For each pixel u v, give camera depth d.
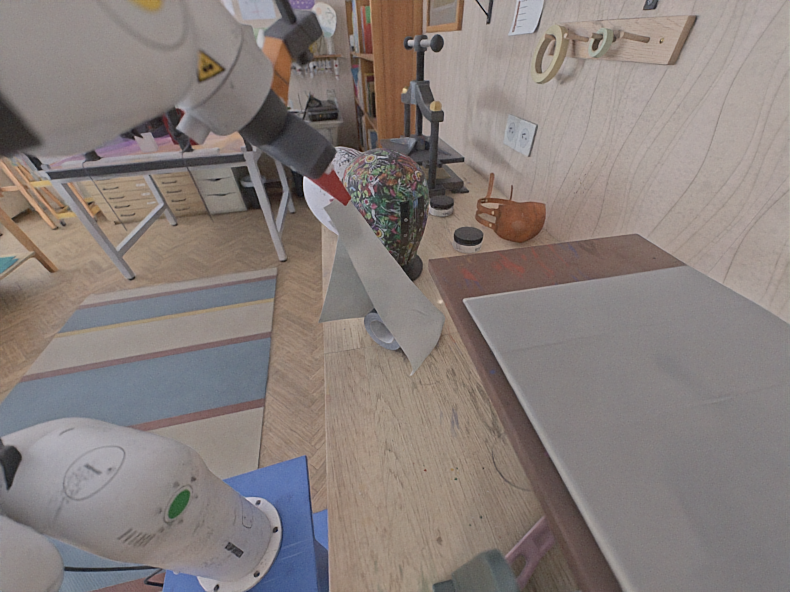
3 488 0.237
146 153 1.855
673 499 0.165
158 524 0.243
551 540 0.320
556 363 0.236
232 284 2.146
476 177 1.185
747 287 0.431
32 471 0.239
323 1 2.658
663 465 0.178
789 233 0.379
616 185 0.618
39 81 0.090
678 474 0.174
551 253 0.373
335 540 0.339
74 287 2.192
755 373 0.224
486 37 1.011
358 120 3.193
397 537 0.340
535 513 0.353
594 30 0.590
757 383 0.217
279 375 1.559
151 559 0.267
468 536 0.339
